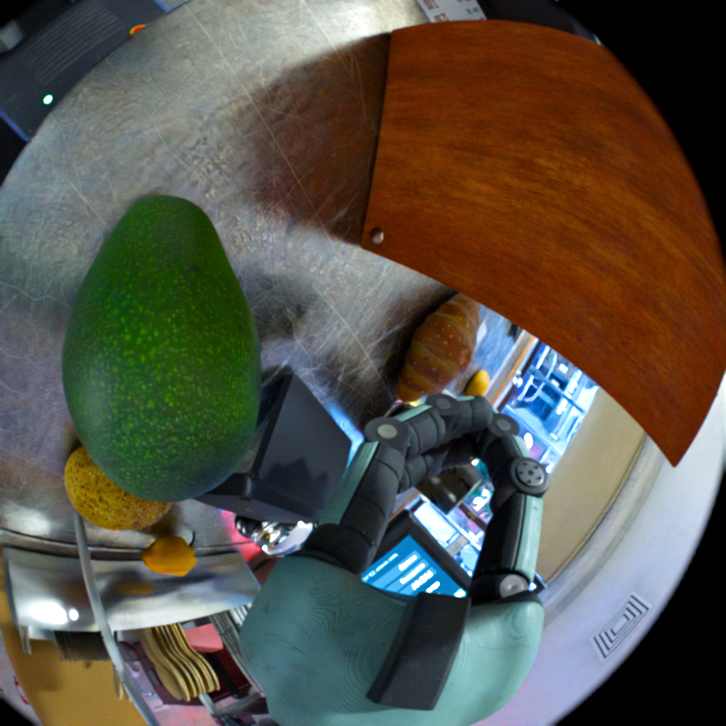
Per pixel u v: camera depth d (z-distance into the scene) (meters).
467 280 0.103
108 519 0.111
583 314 0.060
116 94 0.051
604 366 0.055
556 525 1.285
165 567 0.180
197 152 0.084
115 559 0.194
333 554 0.078
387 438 0.123
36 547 0.129
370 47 0.076
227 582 0.264
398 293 0.199
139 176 0.077
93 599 0.083
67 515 0.136
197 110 0.072
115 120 0.058
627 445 1.024
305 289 0.151
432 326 0.224
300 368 0.185
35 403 0.094
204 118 0.076
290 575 0.071
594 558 0.771
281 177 0.108
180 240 0.064
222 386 0.061
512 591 0.054
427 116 0.087
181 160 0.082
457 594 0.258
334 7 0.052
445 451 0.145
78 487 0.102
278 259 0.132
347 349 0.202
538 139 0.050
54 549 0.142
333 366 0.204
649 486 0.625
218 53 0.058
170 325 0.054
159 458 0.053
